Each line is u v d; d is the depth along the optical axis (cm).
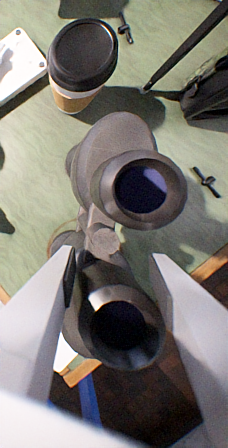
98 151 13.0
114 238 11.1
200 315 6.3
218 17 13.6
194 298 7.0
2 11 29.5
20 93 28.5
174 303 7.3
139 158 8.7
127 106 26.1
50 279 8.9
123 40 26.6
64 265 9.9
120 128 12.9
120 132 12.9
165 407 98.0
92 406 45.1
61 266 9.9
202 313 6.4
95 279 9.9
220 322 6.0
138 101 25.9
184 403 96.9
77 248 13.7
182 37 25.4
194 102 22.2
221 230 23.7
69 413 104.9
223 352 5.1
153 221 8.6
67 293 9.1
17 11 29.1
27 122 28.1
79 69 16.8
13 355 5.3
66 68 17.1
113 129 13.0
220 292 96.7
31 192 27.5
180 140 24.9
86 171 13.1
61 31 17.1
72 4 27.9
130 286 8.9
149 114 25.6
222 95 17.9
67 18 27.9
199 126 24.6
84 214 16.4
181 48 17.3
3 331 6.4
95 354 8.8
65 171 26.9
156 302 24.5
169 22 25.8
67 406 105.2
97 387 103.3
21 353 5.6
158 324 8.4
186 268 24.1
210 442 83.7
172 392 97.9
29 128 28.0
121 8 26.8
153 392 99.2
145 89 24.8
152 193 9.1
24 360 5.1
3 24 29.4
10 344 5.9
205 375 5.1
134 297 8.6
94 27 16.7
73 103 21.4
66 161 25.2
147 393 99.6
